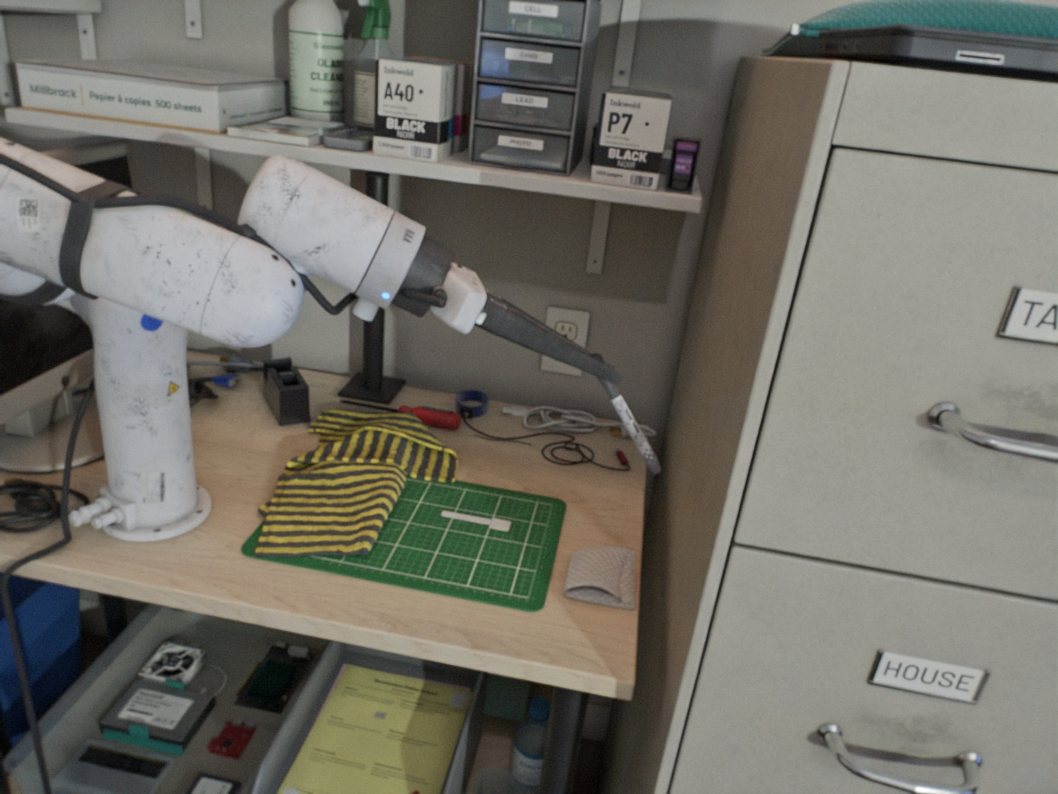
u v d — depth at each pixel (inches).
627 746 42.83
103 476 40.39
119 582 33.51
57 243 21.13
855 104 19.11
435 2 44.93
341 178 49.96
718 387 29.56
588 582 34.87
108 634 64.59
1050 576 23.11
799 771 27.65
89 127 40.65
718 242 38.08
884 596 24.32
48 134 52.19
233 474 41.77
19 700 57.89
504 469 45.07
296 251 23.79
